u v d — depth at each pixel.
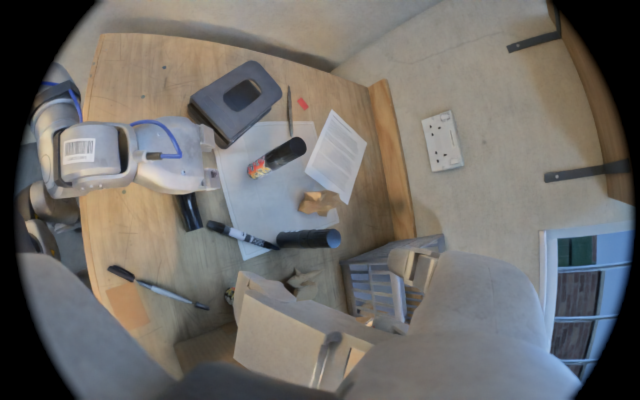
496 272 0.061
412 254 0.161
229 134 0.362
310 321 0.068
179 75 0.363
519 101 0.428
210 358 0.272
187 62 0.373
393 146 0.691
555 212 0.403
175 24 0.458
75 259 0.756
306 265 0.507
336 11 0.545
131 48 0.300
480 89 0.493
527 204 0.452
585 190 0.343
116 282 0.279
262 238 0.447
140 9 0.358
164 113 0.346
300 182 0.517
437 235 0.595
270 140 0.478
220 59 0.417
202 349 0.297
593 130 0.306
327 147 0.582
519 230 0.471
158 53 0.335
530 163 0.436
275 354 0.068
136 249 0.306
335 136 0.605
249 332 0.074
